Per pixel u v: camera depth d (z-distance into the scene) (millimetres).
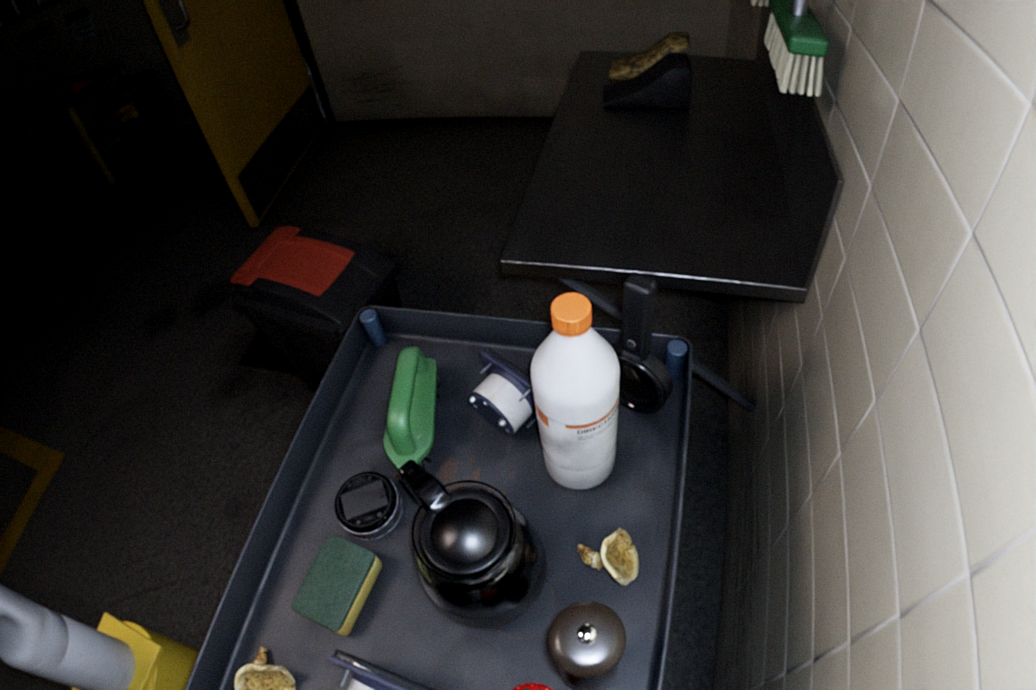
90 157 2927
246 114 2213
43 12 2553
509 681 500
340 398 738
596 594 548
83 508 1517
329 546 575
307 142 2775
